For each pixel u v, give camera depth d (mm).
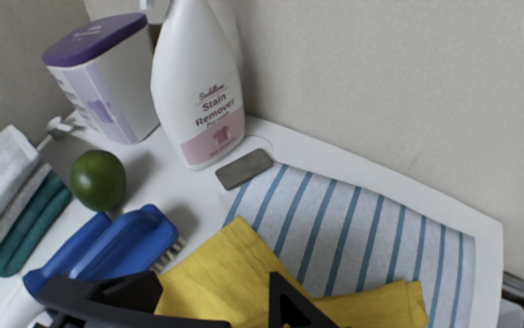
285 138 312
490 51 119
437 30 139
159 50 174
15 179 177
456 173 226
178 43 168
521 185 169
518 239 212
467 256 195
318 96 266
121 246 193
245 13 224
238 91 246
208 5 168
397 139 247
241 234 230
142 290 99
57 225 239
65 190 251
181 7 153
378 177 269
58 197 242
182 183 275
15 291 141
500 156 172
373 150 280
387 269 201
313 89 262
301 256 217
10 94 264
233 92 238
